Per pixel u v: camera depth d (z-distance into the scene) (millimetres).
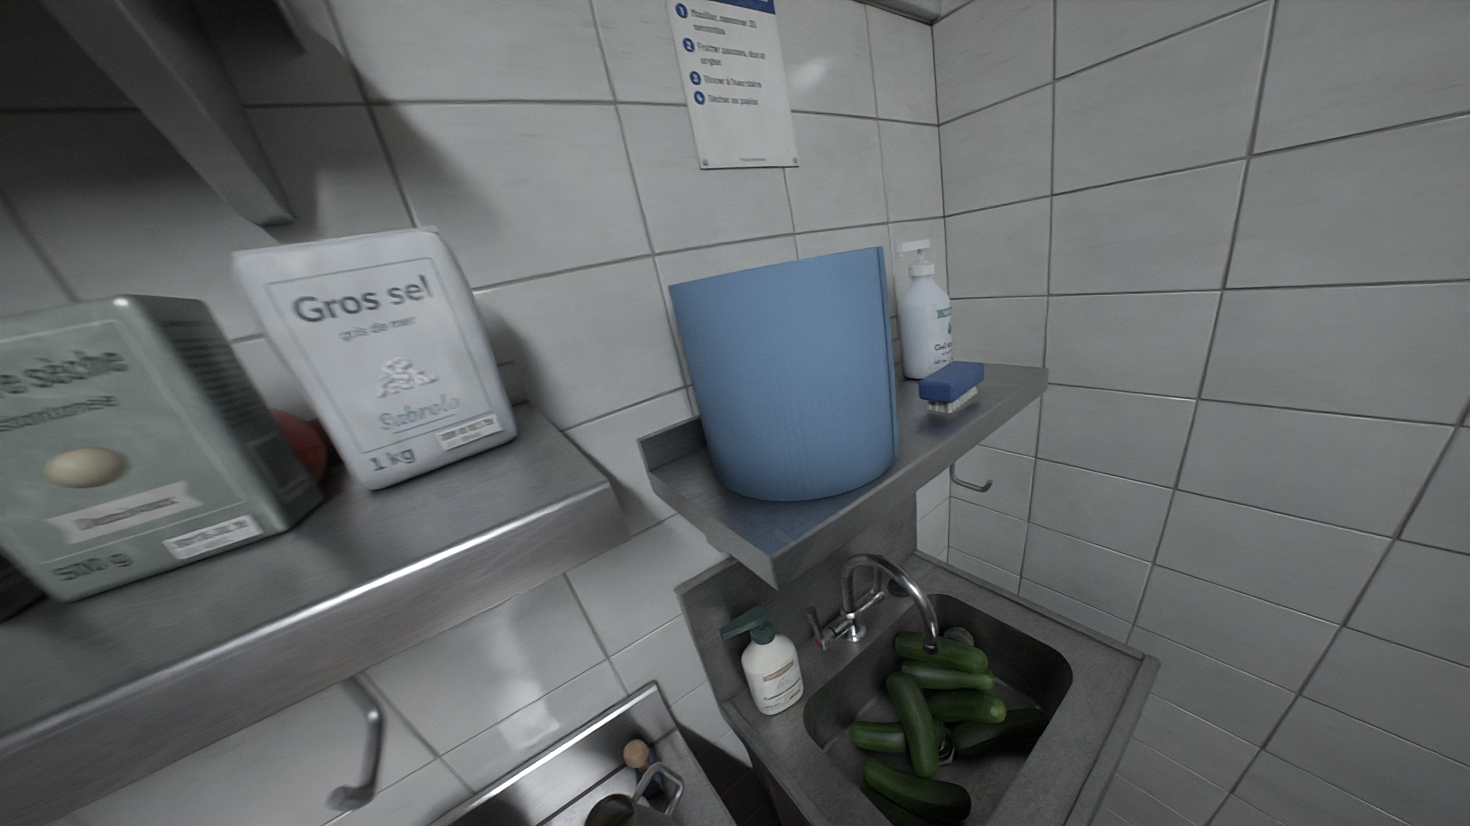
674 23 376
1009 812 402
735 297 289
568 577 445
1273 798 568
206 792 292
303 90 251
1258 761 571
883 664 685
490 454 243
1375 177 333
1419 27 288
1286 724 529
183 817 285
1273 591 499
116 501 152
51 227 204
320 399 192
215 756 292
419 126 292
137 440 151
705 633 541
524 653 430
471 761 418
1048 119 521
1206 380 490
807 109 489
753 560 313
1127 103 452
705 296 301
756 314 289
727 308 295
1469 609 367
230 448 168
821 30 475
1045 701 595
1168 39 405
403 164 292
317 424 287
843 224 563
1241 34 364
